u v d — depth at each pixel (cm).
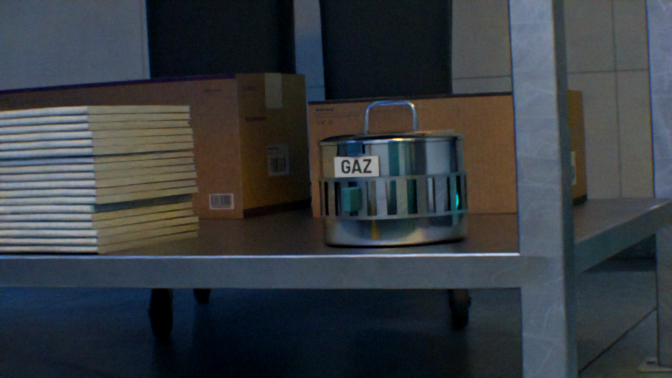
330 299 276.7
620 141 321.2
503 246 125.7
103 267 134.7
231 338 231.0
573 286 121.0
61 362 212.5
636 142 319.9
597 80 322.4
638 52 318.5
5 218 140.8
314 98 348.7
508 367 192.0
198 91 182.0
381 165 129.4
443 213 130.6
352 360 204.3
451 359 201.0
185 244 144.1
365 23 233.2
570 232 120.3
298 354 211.9
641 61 318.3
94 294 302.2
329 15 234.2
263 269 128.4
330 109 174.3
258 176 184.4
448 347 211.7
